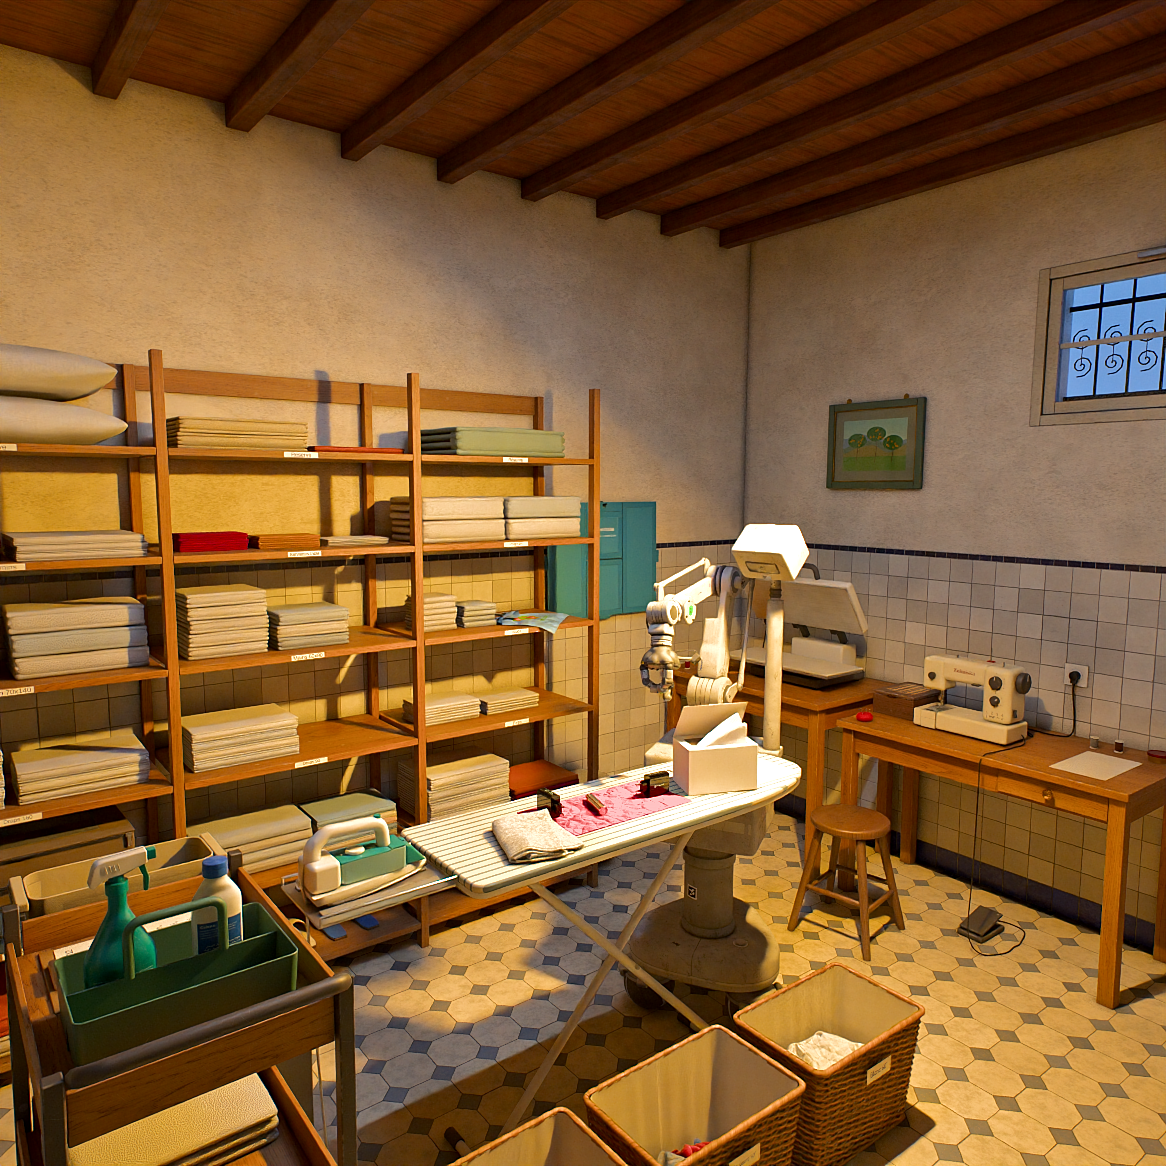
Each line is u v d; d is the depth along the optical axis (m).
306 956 1.516
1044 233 3.426
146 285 2.903
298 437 2.865
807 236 4.300
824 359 4.266
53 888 1.789
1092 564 3.361
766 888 3.750
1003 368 3.582
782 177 3.615
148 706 2.984
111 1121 1.197
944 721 3.473
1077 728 3.445
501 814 2.232
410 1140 2.319
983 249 3.617
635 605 4.281
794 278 4.377
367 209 3.329
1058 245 3.388
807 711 3.762
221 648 2.814
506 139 3.082
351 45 2.597
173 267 2.947
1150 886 3.281
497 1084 2.530
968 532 3.744
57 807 2.502
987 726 3.336
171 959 1.515
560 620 3.549
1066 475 3.416
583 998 2.343
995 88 2.878
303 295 3.213
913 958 3.209
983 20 2.462
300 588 3.302
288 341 3.195
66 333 2.781
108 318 2.846
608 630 4.239
